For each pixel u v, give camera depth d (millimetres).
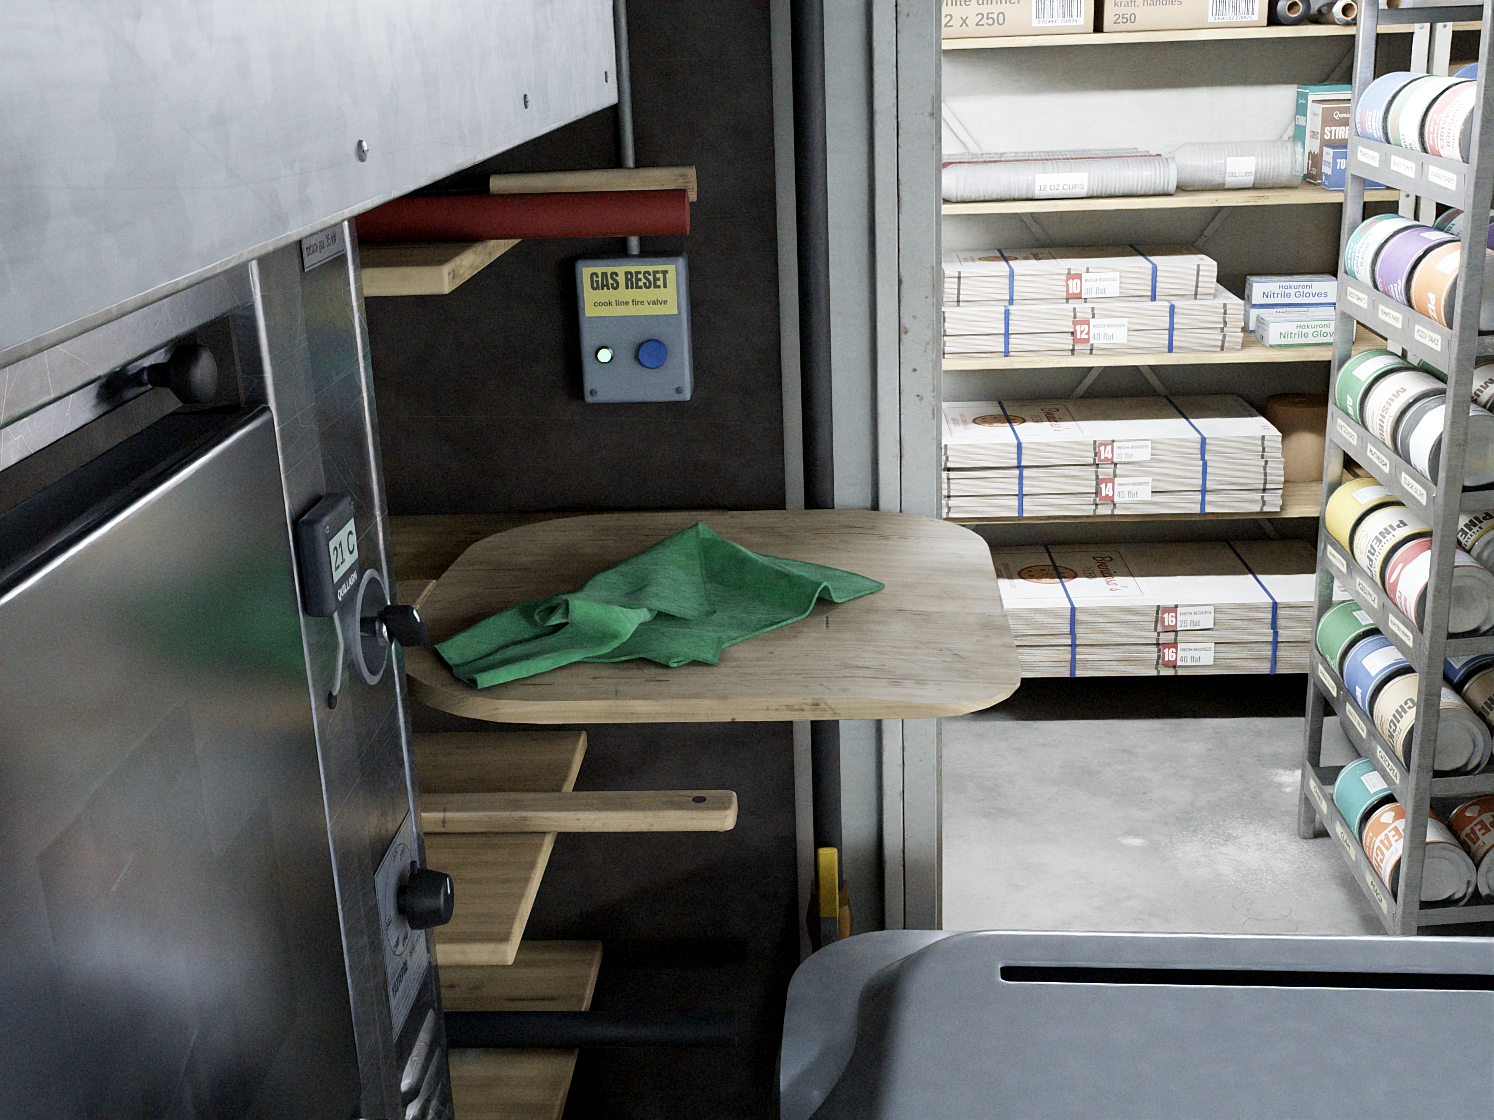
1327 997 1142
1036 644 4270
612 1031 1418
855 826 1555
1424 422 2922
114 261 290
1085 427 4268
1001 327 4114
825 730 1467
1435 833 3117
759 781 1539
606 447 1444
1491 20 2571
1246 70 4307
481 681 1039
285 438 819
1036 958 1191
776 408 1426
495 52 611
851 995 1231
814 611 1157
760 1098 1649
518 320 1413
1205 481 4159
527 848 1318
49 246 266
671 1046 1421
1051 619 4241
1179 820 3868
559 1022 1423
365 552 970
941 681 1046
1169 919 3456
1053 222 4454
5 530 615
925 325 1388
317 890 842
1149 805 3945
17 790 543
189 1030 678
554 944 1596
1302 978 1254
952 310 4111
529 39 678
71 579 583
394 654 1023
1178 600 4241
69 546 585
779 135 1359
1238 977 1258
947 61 4338
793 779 1536
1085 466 4168
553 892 1587
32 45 262
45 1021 559
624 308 1365
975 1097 1074
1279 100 4326
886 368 1402
